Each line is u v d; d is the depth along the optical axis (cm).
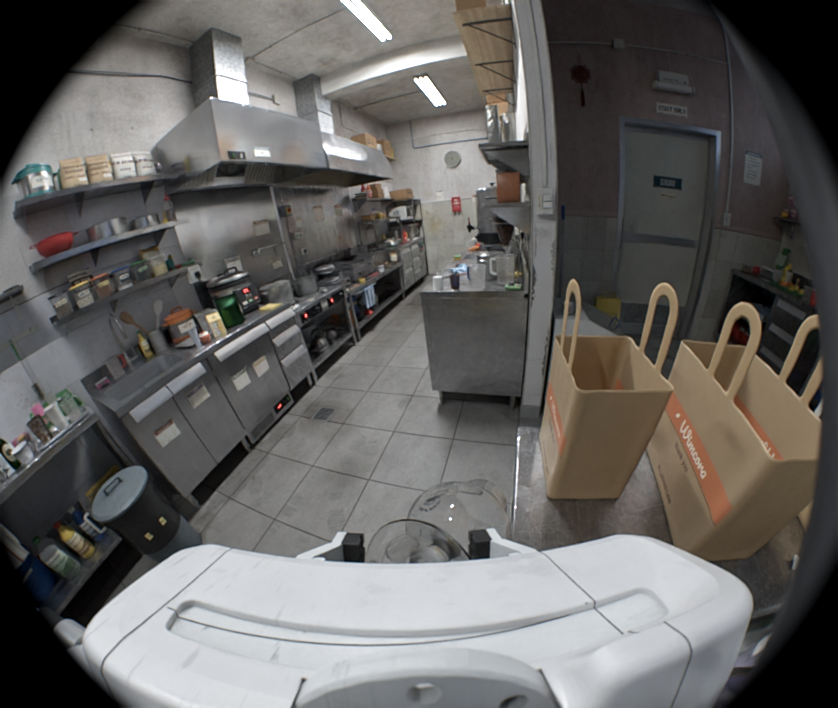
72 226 86.8
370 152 293.9
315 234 315.4
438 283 151.9
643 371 30.2
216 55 114.5
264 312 183.9
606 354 36.5
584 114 164.5
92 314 108.6
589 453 30.0
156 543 83.1
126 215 118.7
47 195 58.5
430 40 187.4
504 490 131.6
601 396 25.8
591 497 34.0
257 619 5.5
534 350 151.9
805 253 118.0
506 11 78.8
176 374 118.3
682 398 30.4
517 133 193.2
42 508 69.8
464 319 156.7
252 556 8.5
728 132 123.8
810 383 15.8
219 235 193.3
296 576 7.8
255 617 5.5
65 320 80.8
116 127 91.6
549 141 97.6
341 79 227.2
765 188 130.8
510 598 6.8
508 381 169.5
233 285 174.8
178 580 6.0
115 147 96.5
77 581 57.2
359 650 5.0
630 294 238.7
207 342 144.1
